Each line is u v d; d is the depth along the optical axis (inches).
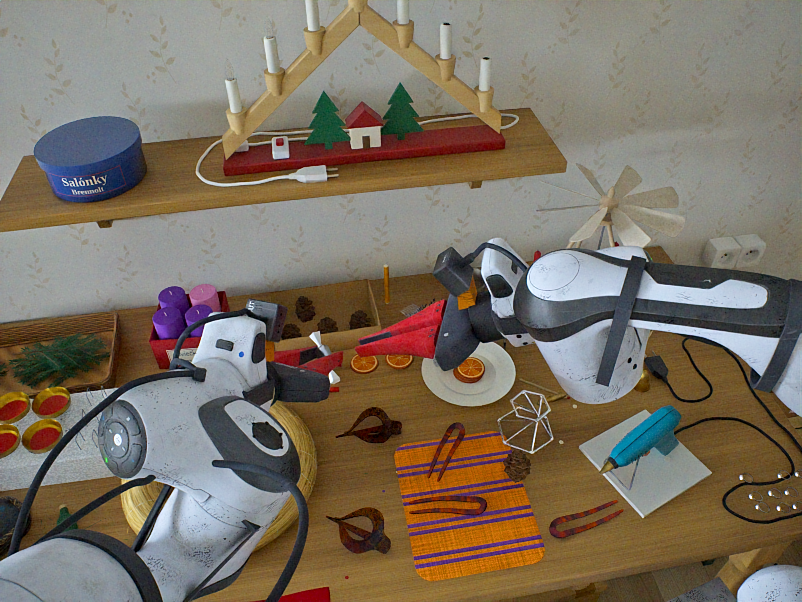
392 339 33.36
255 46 41.89
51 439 40.32
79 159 38.00
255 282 54.49
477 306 31.06
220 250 51.80
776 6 45.86
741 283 21.74
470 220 54.00
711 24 46.01
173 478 22.33
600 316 23.34
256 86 43.64
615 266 23.95
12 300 51.51
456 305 32.82
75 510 39.87
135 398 22.43
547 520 39.17
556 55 45.73
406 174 41.28
